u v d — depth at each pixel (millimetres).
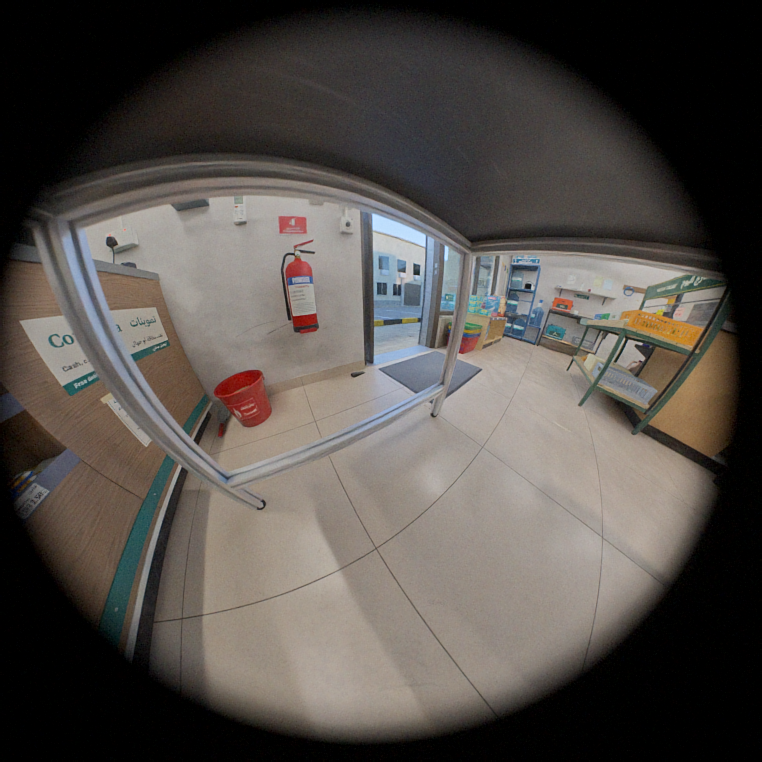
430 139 60
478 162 72
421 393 555
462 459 482
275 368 870
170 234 265
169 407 356
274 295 690
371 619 109
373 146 77
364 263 954
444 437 593
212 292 507
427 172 111
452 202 168
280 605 115
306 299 655
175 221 249
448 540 252
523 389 853
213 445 514
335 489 420
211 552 171
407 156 89
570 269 1219
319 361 1017
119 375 71
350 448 576
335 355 1063
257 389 625
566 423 490
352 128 54
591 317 1155
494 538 219
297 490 406
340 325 981
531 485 311
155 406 125
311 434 639
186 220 277
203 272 440
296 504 362
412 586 167
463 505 331
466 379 1028
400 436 622
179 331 474
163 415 136
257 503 306
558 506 209
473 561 186
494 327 1823
